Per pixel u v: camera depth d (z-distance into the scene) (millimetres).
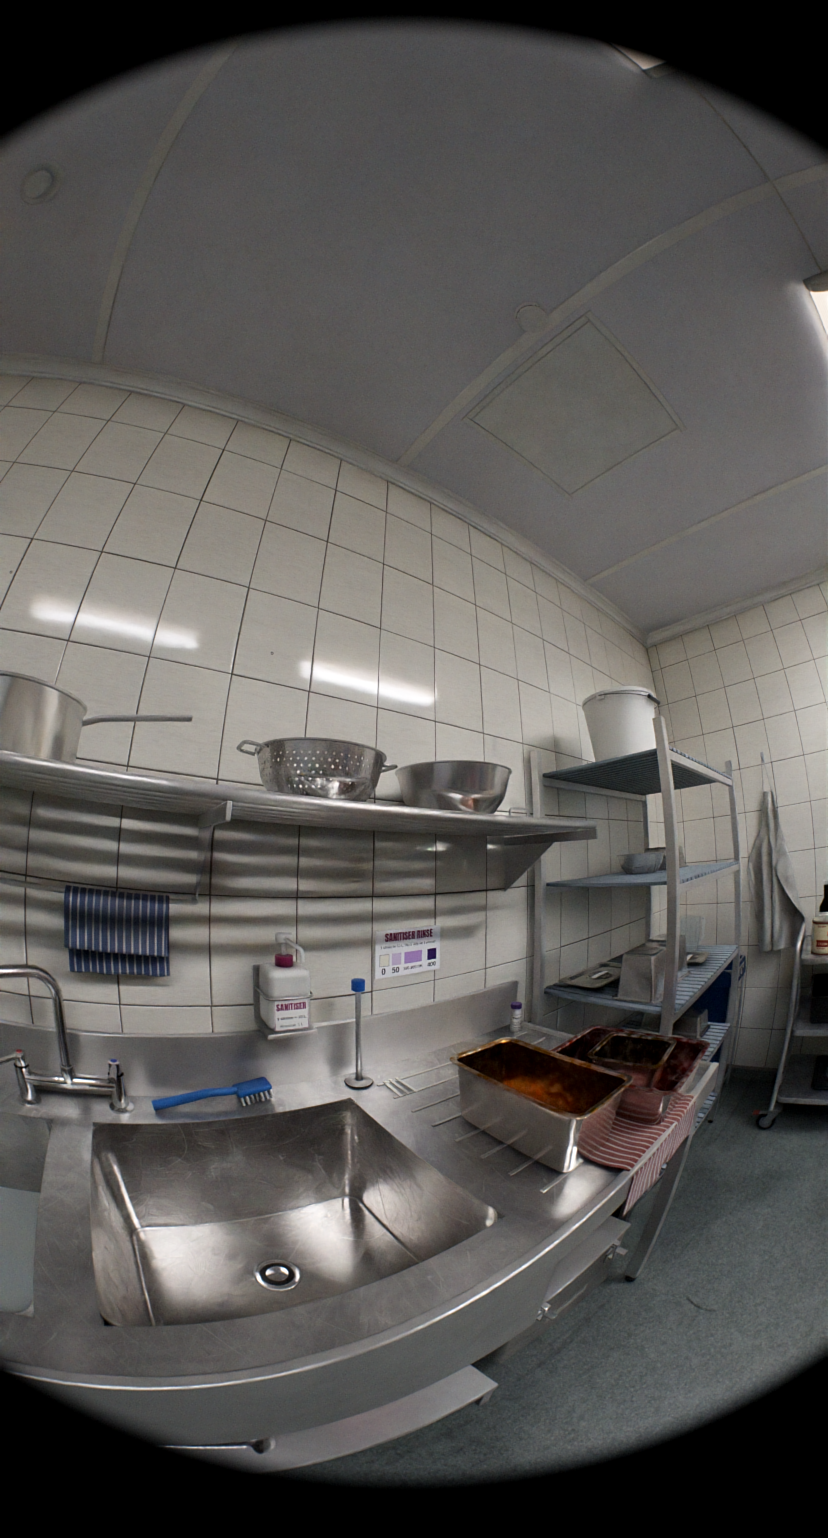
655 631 2384
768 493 1121
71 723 518
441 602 1369
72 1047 514
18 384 575
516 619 1606
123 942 613
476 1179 433
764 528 1325
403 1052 923
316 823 865
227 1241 391
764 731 1768
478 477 1398
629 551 1712
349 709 1078
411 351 882
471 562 1524
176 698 828
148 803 673
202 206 313
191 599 882
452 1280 218
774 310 397
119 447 797
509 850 1273
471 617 1442
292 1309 156
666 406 919
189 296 591
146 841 735
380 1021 912
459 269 598
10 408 573
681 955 1132
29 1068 413
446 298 695
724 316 511
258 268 556
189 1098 570
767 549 1447
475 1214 372
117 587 777
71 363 655
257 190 308
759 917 1603
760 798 1746
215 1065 671
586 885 1186
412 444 1250
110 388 777
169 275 501
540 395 1000
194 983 719
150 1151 450
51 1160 270
